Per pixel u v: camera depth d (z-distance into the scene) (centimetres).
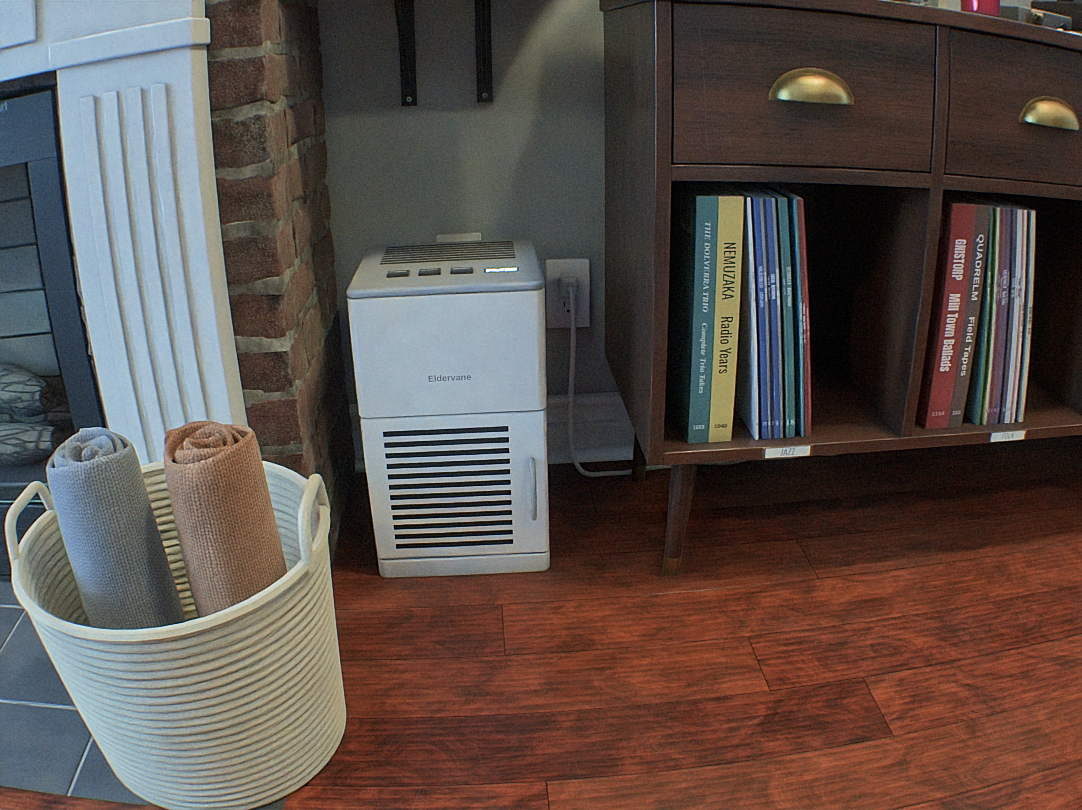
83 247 89.5
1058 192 96.4
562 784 84.7
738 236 98.5
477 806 81.9
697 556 124.0
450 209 135.7
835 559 121.6
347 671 101.5
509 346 107.6
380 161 131.6
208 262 91.9
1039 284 122.9
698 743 89.6
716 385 106.1
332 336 133.6
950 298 103.6
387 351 106.6
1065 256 114.8
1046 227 119.1
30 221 122.2
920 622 106.4
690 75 88.7
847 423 113.4
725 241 98.7
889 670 98.2
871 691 95.1
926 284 100.5
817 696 95.2
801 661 101.3
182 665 68.6
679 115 90.5
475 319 105.9
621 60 108.6
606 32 119.3
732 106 90.4
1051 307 120.1
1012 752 82.3
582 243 139.6
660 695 97.3
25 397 116.5
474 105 129.2
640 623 110.1
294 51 104.6
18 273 125.5
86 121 83.3
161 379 96.9
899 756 84.7
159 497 95.4
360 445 149.3
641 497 140.2
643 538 128.9
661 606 113.3
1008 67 89.5
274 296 101.3
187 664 68.8
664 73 88.3
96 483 73.0
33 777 79.5
